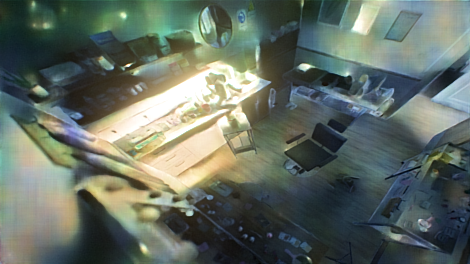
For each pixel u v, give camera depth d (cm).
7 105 93.3
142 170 144.6
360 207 224.3
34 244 33.5
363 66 262.2
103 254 41.7
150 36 136.9
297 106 341.2
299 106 341.1
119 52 130.1
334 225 211.7
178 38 145.1
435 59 208.7
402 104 276.9
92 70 126.7
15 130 72.4
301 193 236.0
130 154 172.0
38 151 68.2
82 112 146.0
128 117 177.3
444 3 169.8
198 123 197.7
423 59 215.2
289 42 277.5
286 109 336.3
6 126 70.6
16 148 60.4
